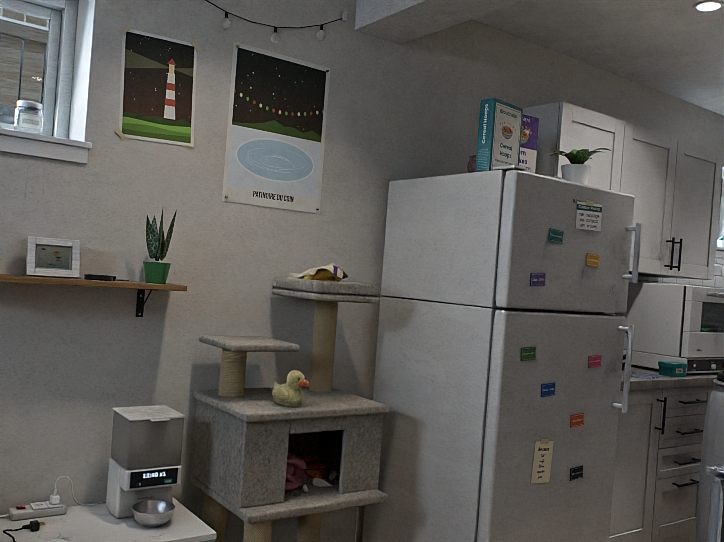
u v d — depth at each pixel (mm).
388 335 2888
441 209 2674
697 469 3474
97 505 2317
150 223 2325
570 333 2592
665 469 3320
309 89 2757
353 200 2905
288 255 2737
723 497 1602
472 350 2497
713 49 3400
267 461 2229
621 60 3660
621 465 3111
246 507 2195
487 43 3312
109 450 2368
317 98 2781
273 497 2248
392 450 2823
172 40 2429
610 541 3075
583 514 2687
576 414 2629
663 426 3204
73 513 2229
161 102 2417
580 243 2603
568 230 2559
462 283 2559
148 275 2320
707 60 3561
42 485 2250
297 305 2771
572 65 3679
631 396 3118
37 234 2208
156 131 2411
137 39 2360
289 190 2724
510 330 2403
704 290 3471
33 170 2193
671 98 4227
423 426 2682
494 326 2422
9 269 2166
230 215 2587
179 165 2466
